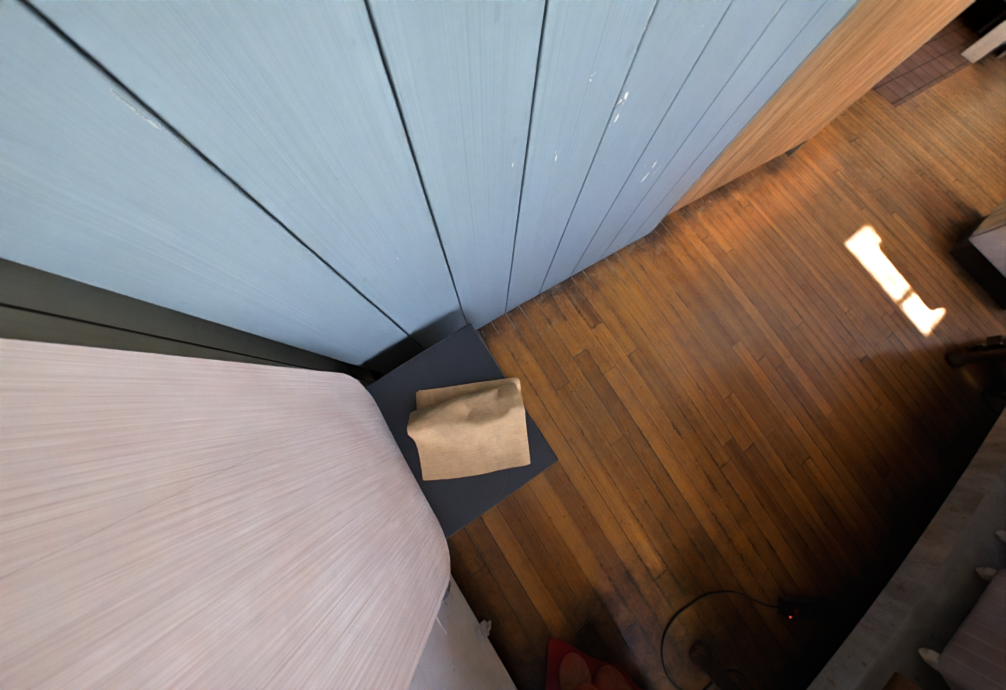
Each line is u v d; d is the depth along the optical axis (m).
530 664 0.577
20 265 0.154
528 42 0.173
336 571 0.205
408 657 0.212
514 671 0.571
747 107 0.441
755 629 0.620
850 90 0.692
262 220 0.180
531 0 0.152
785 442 0.749
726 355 0.805
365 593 0.216
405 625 0.230
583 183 0.389
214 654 0.120
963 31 1.600
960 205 1.096
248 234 0.182
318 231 0.215
